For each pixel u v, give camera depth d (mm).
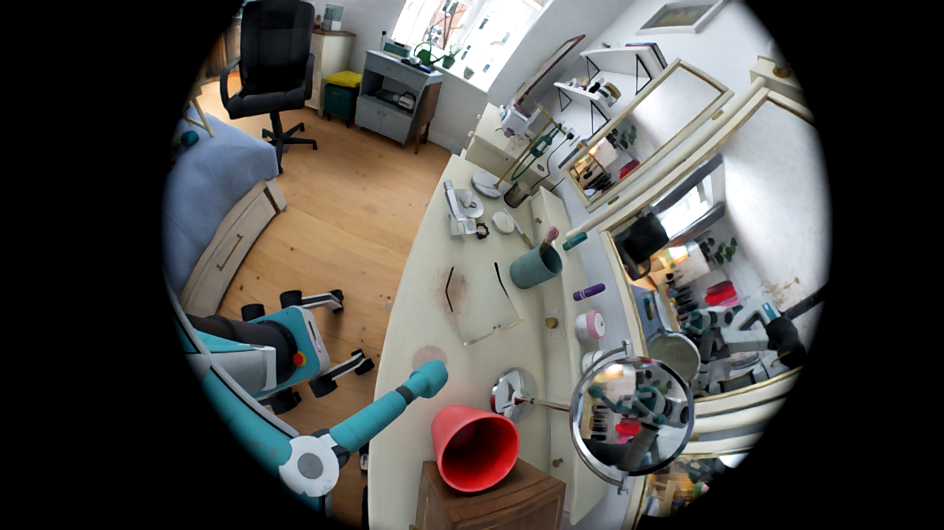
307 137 861
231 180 200
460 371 221
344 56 799
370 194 1040
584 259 492
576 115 790
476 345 262
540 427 207
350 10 515
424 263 296
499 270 388
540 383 272
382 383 152
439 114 1565
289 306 298
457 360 230
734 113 113
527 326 342
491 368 249
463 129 1715
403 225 1086
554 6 682
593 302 407
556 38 907
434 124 1653
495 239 436
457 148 1827
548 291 398
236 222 270
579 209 585
